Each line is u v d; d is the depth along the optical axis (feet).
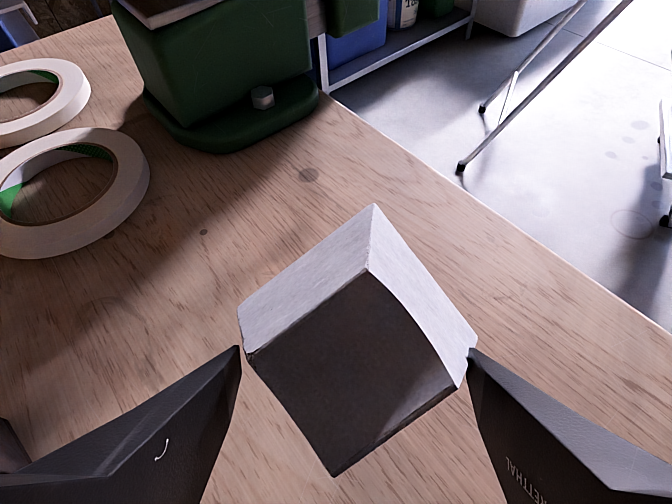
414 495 0.574
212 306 0.772
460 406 0.642
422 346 0.325
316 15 1.098
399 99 6.064
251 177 0.974
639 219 4.516
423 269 0.503
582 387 0.649
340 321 0.324
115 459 0.234
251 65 1.001
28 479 0.193
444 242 0.831
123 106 1.178
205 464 0.329
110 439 0.253
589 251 4.303
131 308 0.779
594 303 0.733
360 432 0.318
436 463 0.597
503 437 0.317
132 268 0.834
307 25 1.037
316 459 0.608
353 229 0.460
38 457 0.630
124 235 0.888
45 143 1.030
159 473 0.267
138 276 0.822
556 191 4.825
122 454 0.238
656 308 3.883
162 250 0.858
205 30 0.881
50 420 0.663
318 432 0.328
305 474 0.597
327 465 0.317
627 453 0.236
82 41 1.425
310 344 0.325
